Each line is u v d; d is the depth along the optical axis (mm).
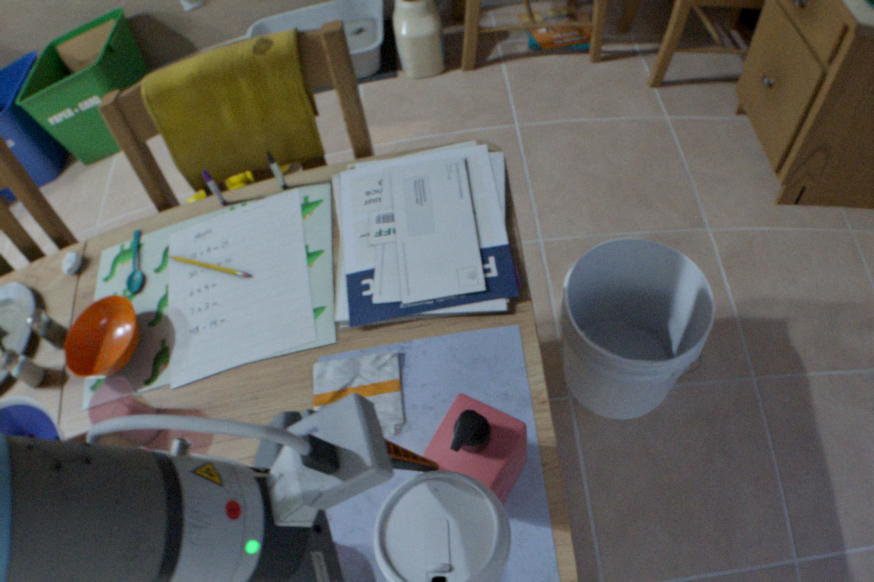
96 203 1702
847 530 1521
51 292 816
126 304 762
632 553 1509
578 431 1558
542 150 1706
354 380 778
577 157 1702
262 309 799
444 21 1828
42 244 1680
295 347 790
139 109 688
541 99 1747
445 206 810
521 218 1661
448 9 1834
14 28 1208
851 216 1686
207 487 249
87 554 201
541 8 1843
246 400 780
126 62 1485
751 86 1509
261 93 728
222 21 1631
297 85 732
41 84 1379
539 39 1774
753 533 1518
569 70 1775
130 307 761
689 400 1572
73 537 194
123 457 221
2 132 1360
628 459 1546
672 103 1752
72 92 1356
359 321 784
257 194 837
